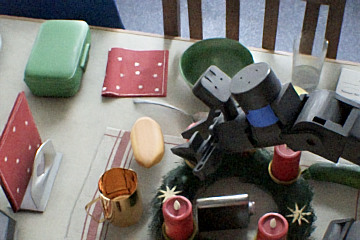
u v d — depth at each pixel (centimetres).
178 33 151.6
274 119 84.9
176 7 145.5
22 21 155.9
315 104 82.2
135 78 142.4
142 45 148.4
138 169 128.3
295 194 115.6
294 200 114.9
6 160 115.5
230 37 151.6
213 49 141.4
